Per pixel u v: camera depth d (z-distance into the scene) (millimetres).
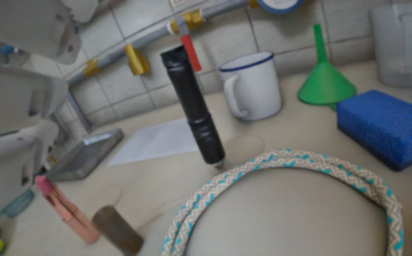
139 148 336
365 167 137
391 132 116
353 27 306
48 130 65
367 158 143
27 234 217
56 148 811
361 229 99
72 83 508
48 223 226
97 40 466
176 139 314
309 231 116
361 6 279
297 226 123
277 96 263
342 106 171
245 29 373
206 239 141
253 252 119
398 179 113
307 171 162
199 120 174
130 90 527
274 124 249
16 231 232
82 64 520
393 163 118
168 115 436
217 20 377
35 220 244
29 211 277
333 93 235
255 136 242
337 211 118
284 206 142
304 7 317
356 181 123
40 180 140
